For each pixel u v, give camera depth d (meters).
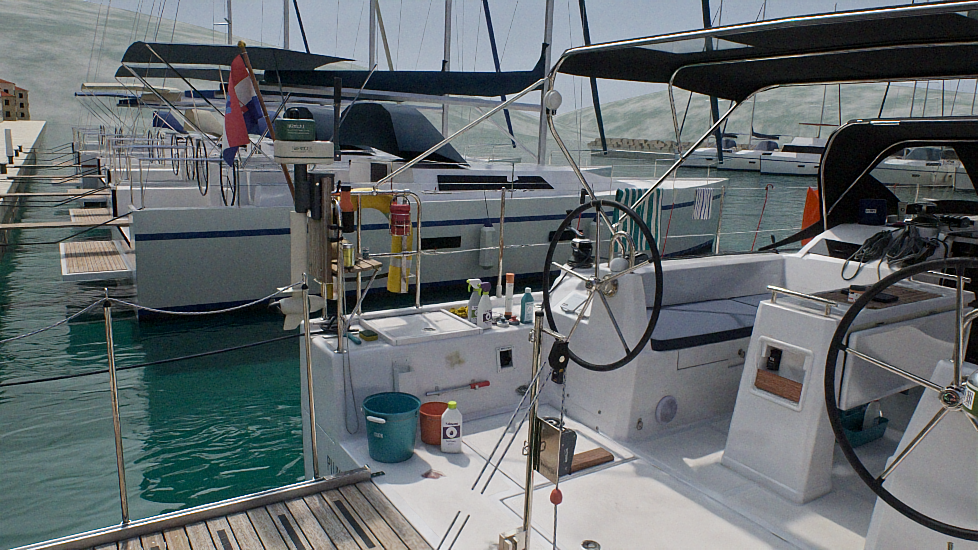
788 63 3.729
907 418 3.640
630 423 3.425
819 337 2.835
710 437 3.513
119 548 2.391
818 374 2.838
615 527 2.664
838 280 4.549
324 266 3.255
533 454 1.965
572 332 3.564
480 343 3.693
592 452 3.240
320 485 2.834
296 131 3.101
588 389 3.606
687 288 4.347
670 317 3.920
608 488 2.961
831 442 2.938
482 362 3.699
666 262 4.415
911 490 2.250
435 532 2.582
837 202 5.081
